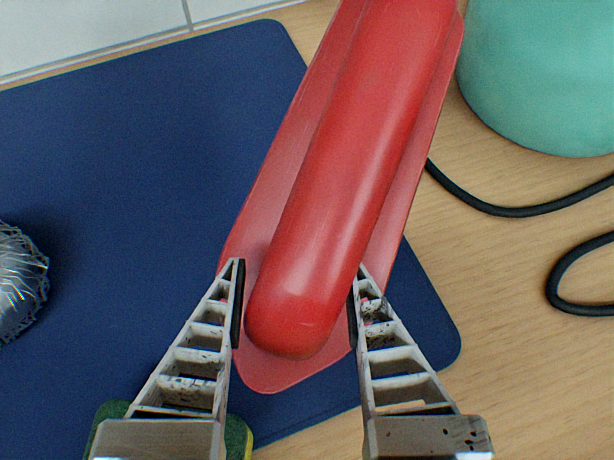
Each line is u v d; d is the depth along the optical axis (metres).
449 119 0.341
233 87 0.353
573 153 0.312
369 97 0.139
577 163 0.322
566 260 0.280
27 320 0.253
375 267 0.188
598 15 0.239
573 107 0.279
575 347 0.261
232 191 0.309
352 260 0.143
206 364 0.140
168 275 0.280
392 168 0.143
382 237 0.188
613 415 0.244
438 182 0.312
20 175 0.316
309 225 0.140
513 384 0.252
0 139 0.331
